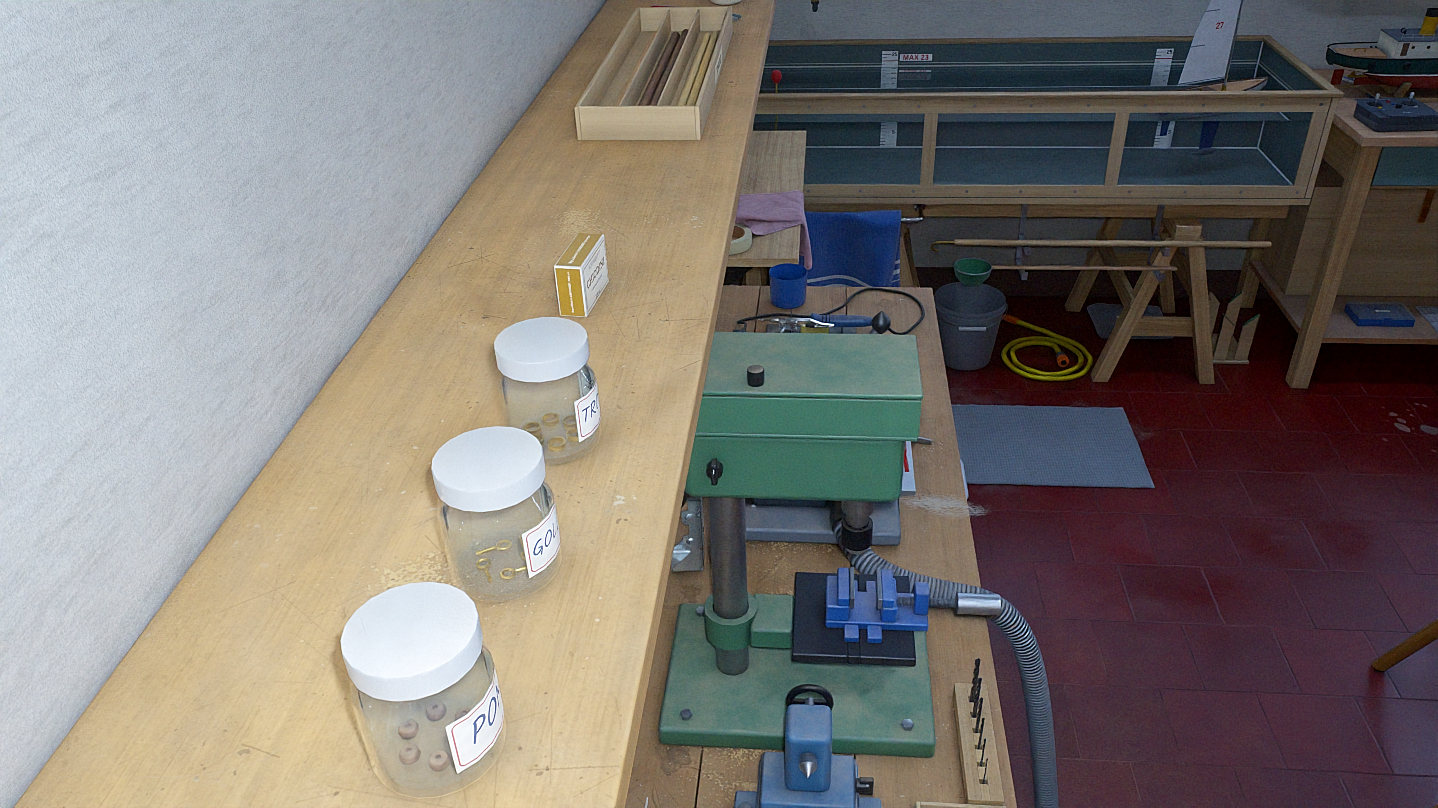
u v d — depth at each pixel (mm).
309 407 610
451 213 836
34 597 404
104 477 442
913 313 2006
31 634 403
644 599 471
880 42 3379
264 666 445
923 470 1603
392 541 509
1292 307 3368
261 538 514
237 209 539
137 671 445
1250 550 2707
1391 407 3210
